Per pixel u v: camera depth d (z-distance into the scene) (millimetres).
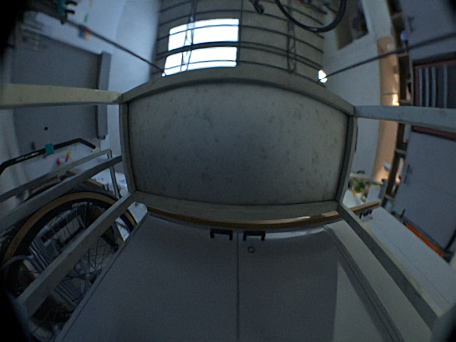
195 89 308
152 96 303
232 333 126
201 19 3817
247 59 4761
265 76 270
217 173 377
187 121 333
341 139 342
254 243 361
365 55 1625
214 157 364
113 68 1973
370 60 81
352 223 279
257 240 373
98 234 159
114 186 522
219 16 3806
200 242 343
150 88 265
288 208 385
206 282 228
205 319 145
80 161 227
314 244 329
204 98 317
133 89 258
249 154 362
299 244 342
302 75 4689
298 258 292
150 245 274
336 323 89
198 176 380
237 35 4375
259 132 344
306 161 367
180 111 324
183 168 372
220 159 365
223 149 357
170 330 102
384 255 106
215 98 318
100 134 1972
